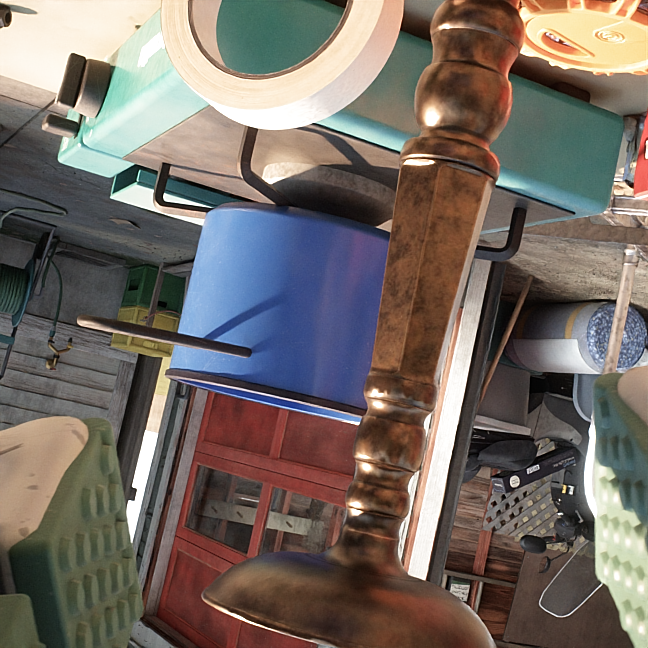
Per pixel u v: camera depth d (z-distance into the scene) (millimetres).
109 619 110
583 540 8835
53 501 102
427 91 430
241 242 706
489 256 724
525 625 8702
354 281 696
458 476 4890
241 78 528
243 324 693
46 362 7793
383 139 652
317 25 632
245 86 527
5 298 6796
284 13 625
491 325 4965
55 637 98
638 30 540
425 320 419
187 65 539
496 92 426
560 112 691
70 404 7877
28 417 7765
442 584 8468
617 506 110
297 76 519
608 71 594
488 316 4964
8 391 7713
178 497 7440
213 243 724
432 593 399
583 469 7213
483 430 6759
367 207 742
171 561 7380
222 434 7172
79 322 607
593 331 5172
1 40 890
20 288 6816
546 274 5057
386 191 744
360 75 523
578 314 5326
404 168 431
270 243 697
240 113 532
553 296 5539
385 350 422
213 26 565
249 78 527
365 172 721
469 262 433
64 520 100
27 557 96
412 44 654
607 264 4598
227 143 726
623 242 2186
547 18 551
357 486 417
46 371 7822
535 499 8618
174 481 7451
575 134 695
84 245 7390
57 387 7847
